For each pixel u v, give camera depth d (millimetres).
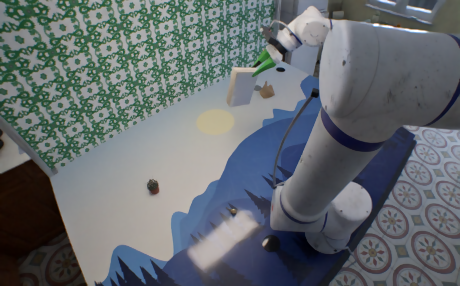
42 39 807
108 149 1268
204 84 1634
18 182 1249
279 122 1409
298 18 823
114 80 1151
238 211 1015
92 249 870
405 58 227
